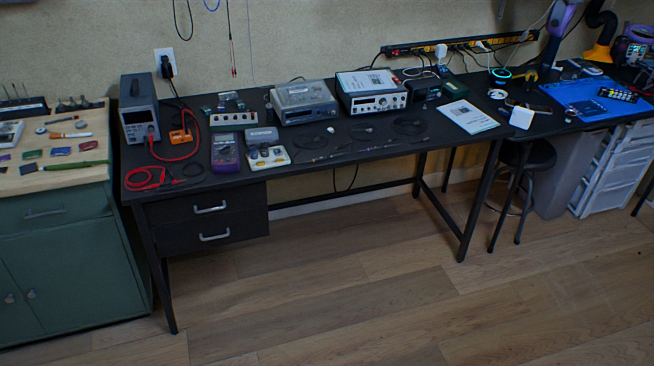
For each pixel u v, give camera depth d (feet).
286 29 6.375
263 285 7.356
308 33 6.511
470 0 6.990
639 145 7.912
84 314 6.252
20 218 5.075
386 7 6.636
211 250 7.851
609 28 7.244
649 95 7.329
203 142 5.667
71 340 6.531
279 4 6.136
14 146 5.228
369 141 5.796
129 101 5.384
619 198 8.879
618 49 7.853
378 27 6.790
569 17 5.588
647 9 8.207
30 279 5.614
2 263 5.349
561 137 7.805
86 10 5.466
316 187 8.343
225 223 5.640
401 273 7.631
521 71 7.802
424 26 7.018
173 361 6.358
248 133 5.650
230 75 6.531
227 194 5.377
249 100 6.425
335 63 6.933
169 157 5.427
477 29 7.348
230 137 5.541
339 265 7.712
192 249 5.732
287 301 7.150
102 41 5.731
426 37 7.147
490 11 7.218
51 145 5.302
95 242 5.580
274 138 5.618
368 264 7.747
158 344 6.538
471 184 9.379
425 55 6.967
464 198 9.057
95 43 5.720
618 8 7.985
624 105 7.068
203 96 6.462
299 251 7.905
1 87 5.687
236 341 6.616
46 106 5.804
